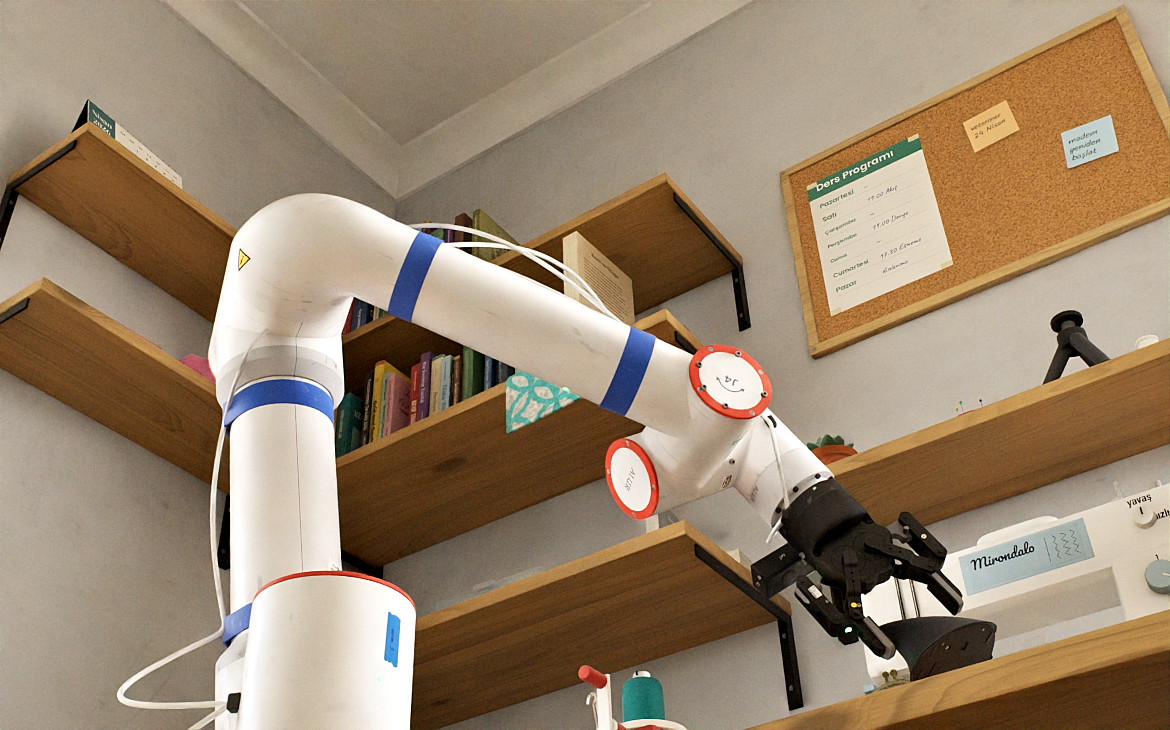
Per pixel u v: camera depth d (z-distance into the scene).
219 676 1.013
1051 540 1.338
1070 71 2.073
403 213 3.027
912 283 2.046
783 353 2.145
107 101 2.356
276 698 0.842
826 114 2.368
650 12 2.739
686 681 1.938
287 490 1.091
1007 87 2.133
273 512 1.078
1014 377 1.870
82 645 1.881
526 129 2.898
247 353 1.147
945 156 2.137
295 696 0.839
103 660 1.902
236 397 1.159
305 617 0.872
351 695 0.845
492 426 2.105
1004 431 1.649
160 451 2.128
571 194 2.691
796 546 1.232
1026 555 1.346
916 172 2.155
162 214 2.144
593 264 2.128
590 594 1.811
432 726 2.163
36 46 2.256
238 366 1.156
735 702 1.872
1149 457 1.695
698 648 1.954
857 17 2.449
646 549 1.716
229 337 1.181
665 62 2.729
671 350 1.159
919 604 1.390
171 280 2.273
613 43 2.790
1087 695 0.970
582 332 1.134
